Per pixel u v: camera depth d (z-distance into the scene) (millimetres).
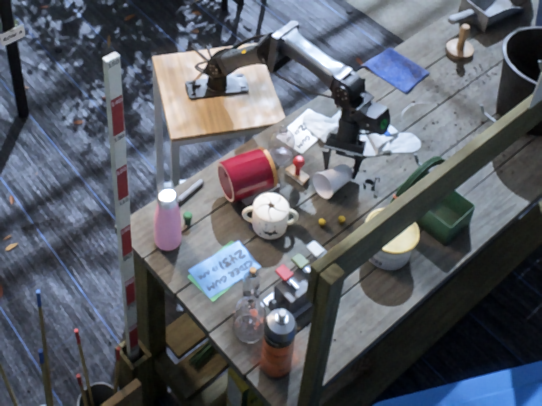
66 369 2666
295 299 1893
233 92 2551
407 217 1601
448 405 1586
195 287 1980
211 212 2149
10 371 2658
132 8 4065
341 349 1866
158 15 4028
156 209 1997
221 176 2157
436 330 2487
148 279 2179
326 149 2316
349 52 3843
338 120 2167
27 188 3216
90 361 2688
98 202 3170
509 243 2726
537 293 2900
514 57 2445
